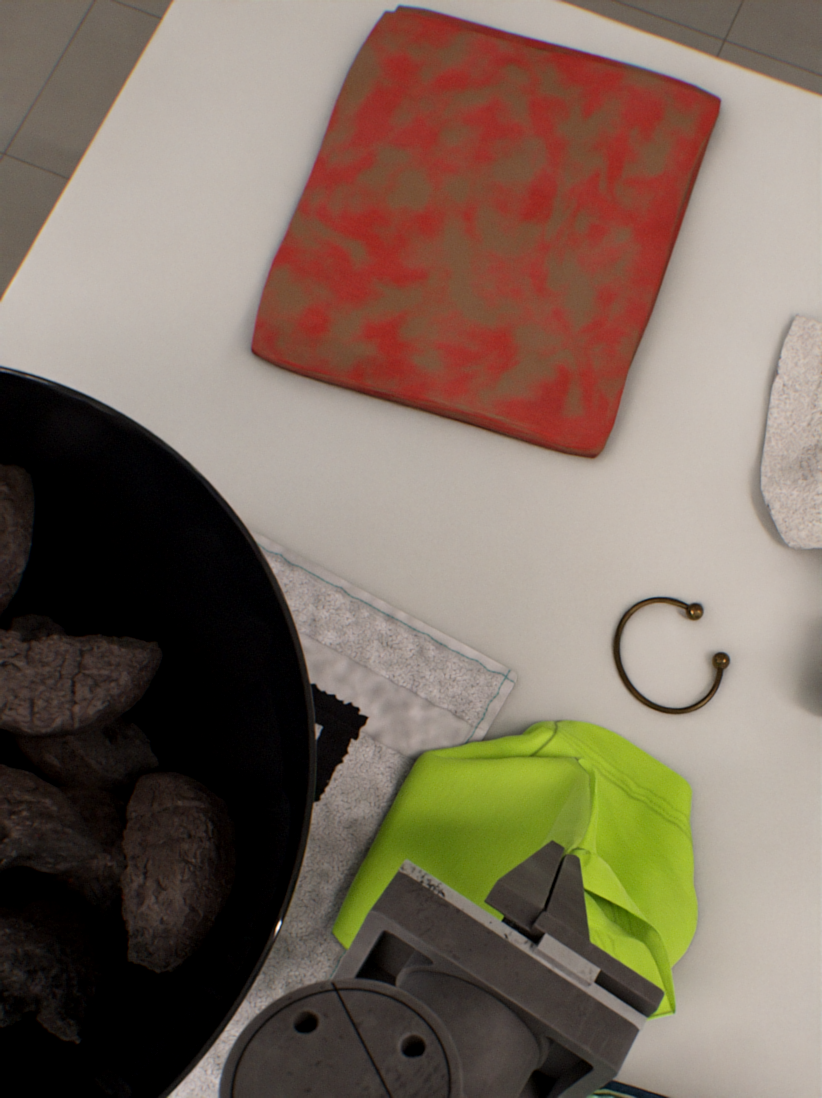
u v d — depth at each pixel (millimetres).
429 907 387
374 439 666
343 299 669
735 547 657
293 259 674
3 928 498
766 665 643
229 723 572
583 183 687
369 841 617
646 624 647
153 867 523
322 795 621
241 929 525
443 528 656
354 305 668
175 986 541
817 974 611
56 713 541
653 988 397
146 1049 518
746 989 609
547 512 659
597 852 617
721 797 628
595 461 666
